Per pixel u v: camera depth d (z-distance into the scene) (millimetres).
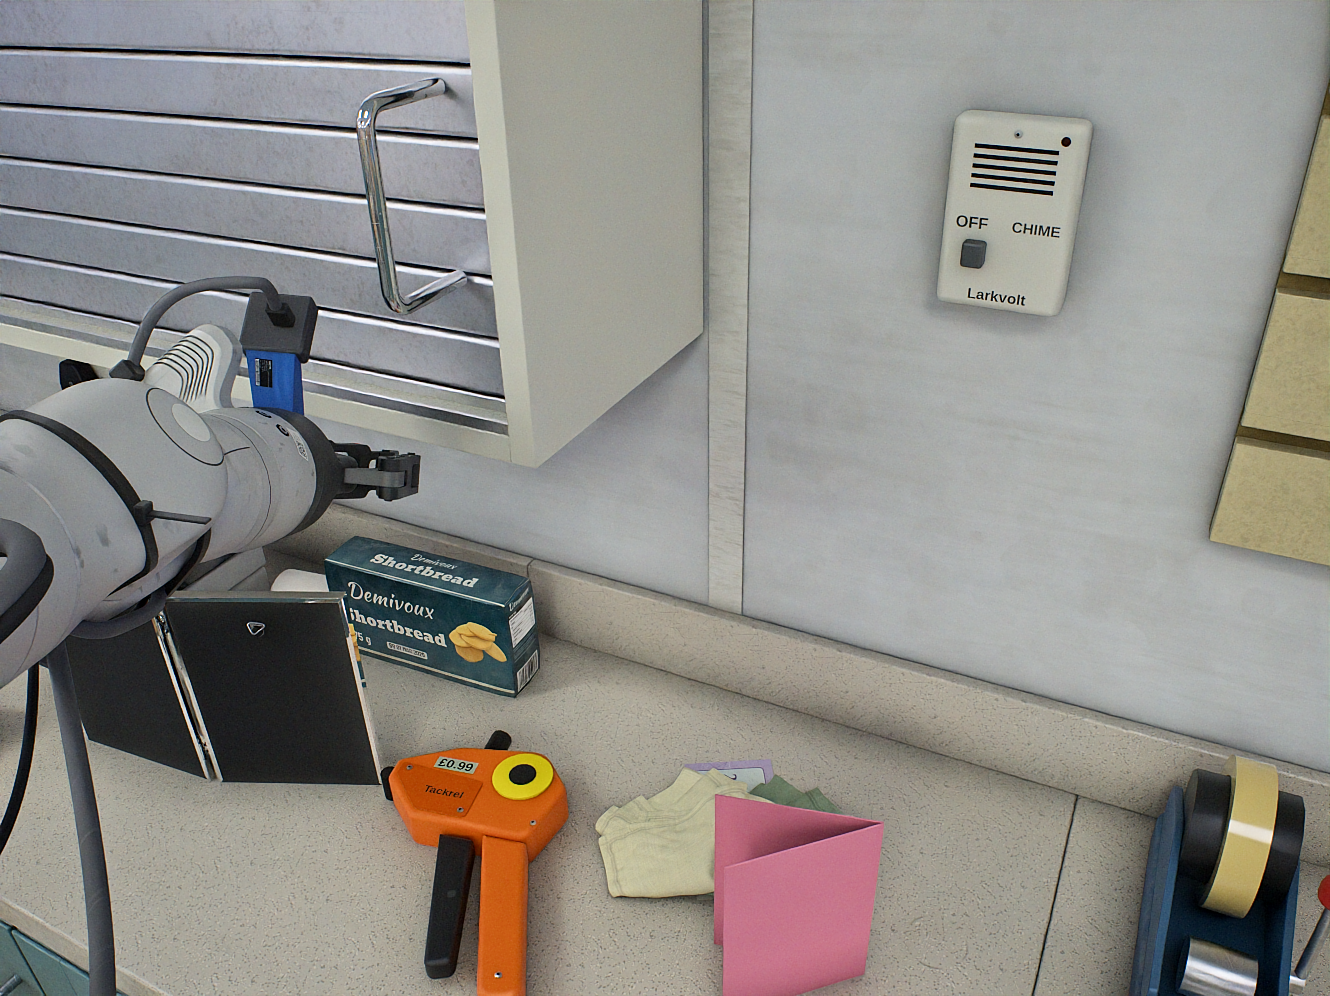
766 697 948
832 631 899
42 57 702
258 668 808
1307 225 583
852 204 717
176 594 777
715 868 694
